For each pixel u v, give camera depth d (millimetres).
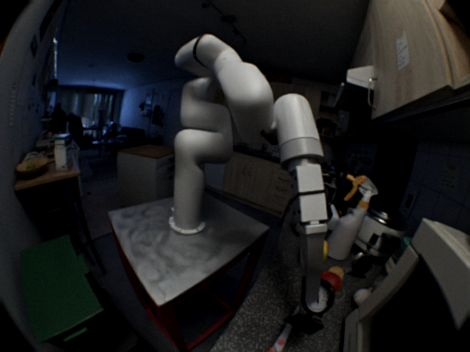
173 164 2081
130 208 496
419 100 180
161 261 326
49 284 121
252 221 607
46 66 479
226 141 441
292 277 314
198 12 986
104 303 331
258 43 1553
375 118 496
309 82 2302
